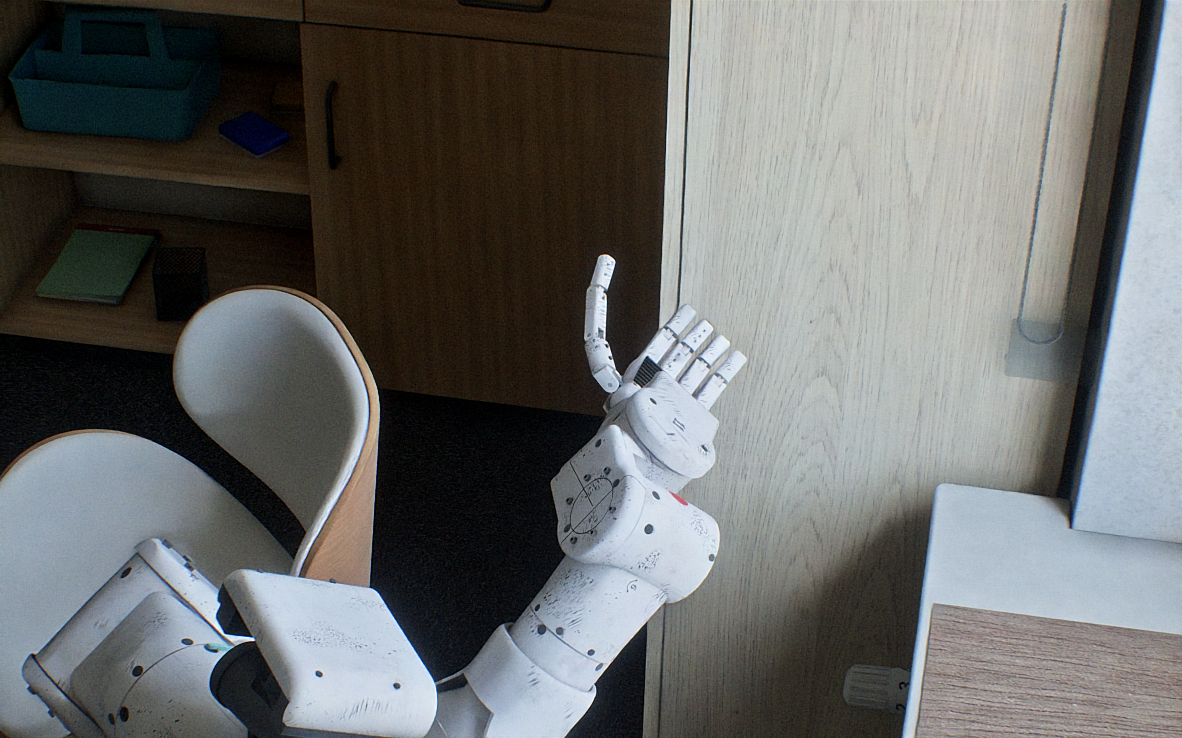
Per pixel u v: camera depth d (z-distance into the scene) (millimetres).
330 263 3565
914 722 2089
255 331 2775
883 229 2221
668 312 2334
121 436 2874
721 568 2536
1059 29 2024
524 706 1736
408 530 3542
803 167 2194
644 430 1759
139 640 1508
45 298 3859
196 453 3677
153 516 2880
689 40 2135
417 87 3333
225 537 2888
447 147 3390
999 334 2273
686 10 2112
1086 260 2199
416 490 3616
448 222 3475
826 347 2323
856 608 2537
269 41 3800
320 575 2511
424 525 3551
